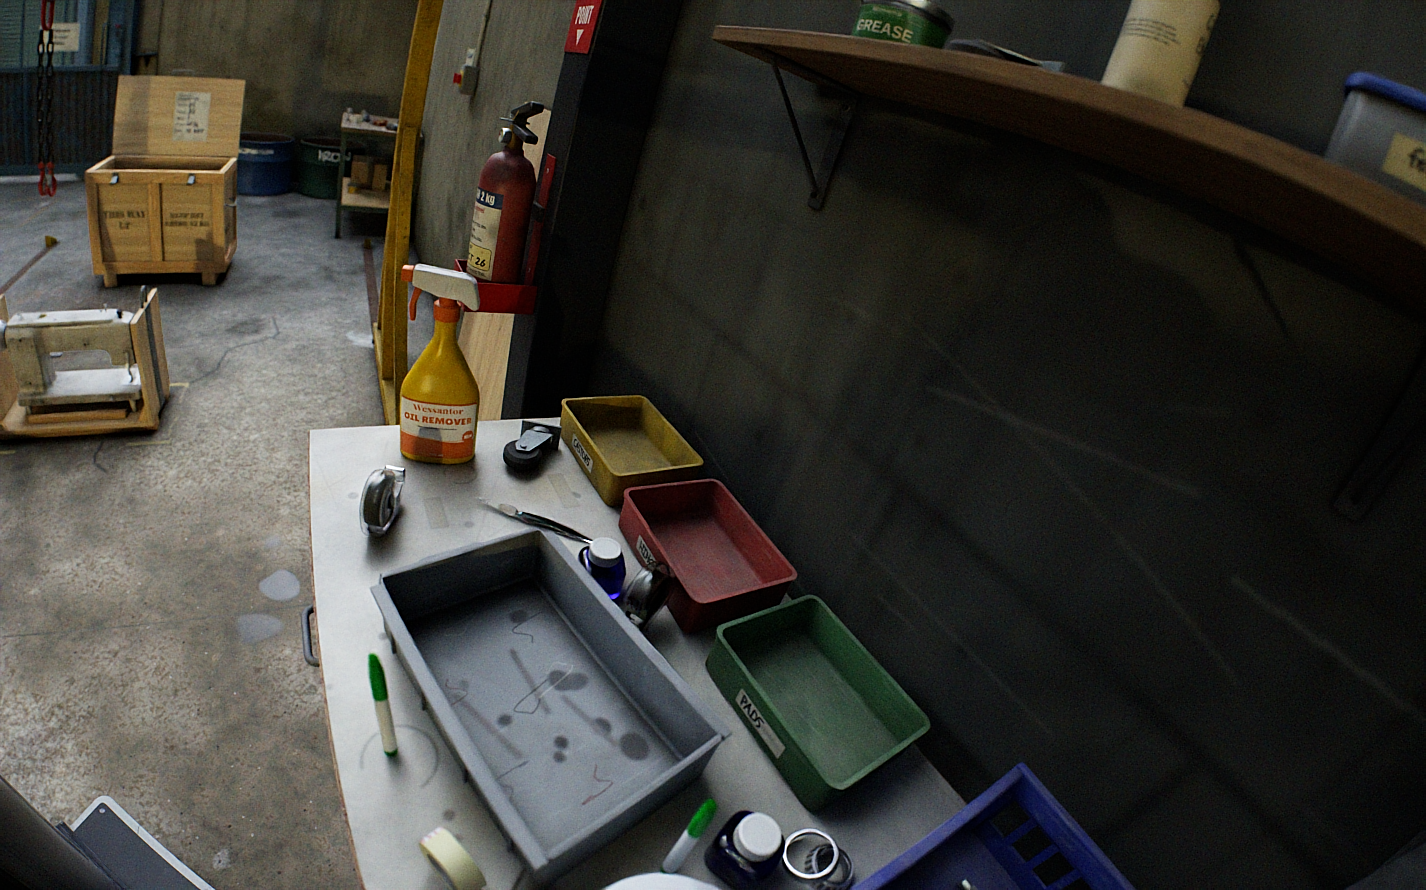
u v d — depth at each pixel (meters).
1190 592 0.396
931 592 0.608
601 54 0.911
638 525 0.710
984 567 0.556
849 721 0.593
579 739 0.488
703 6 0.878
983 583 0.557
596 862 0.399
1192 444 0.395
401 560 0.595
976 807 0.418
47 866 0.320
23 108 2.459
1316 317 0.311
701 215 0.914
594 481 0.813
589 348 1.255
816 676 0.637
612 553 0.632
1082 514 0.473
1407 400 0.259
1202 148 0.253
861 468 0.682
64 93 2.655
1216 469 0.380
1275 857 0.310
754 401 0.835
